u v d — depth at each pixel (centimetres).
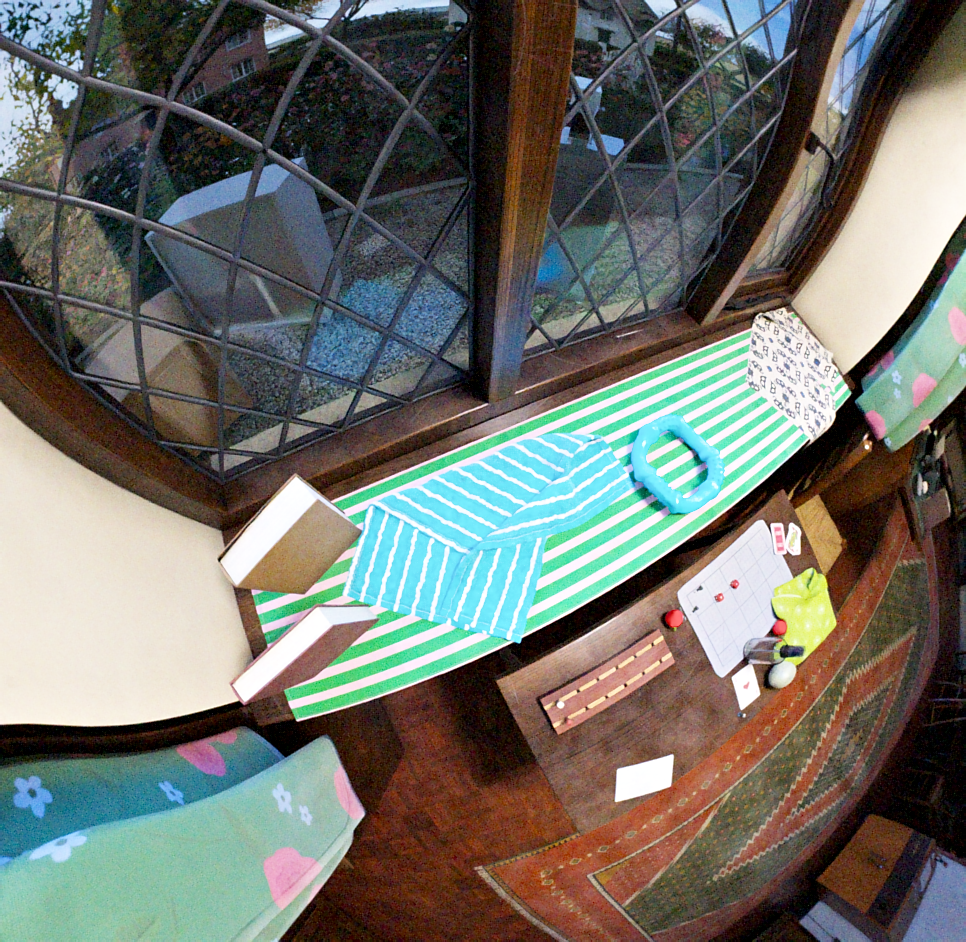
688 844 72.5
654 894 54.3
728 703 50.1
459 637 41.8
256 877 7.6
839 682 97.7
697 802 85.4
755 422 55.1
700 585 60.4
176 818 7.1
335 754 32.4
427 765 101.5
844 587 121.3
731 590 59.6
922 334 28.5
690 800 86.7
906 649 87.7
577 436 49.9
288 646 26.3
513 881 73.4
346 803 27.4
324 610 28.8
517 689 54.0
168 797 11.6
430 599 43.4
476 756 103.5
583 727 50.7
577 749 49.0
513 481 49.6
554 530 46.2
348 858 35.5
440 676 116.5
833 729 83.9
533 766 101.5
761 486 146.5
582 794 44.8
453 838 86.5
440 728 108.1
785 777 78.9
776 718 98.2
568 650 56.8
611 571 45.2
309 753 27.9
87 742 10.4
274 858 11.5
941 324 20.6
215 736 27.0
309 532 34.8
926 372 30.5
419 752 103.8
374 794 65.7
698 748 46.7
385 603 43.0
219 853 7.3
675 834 78.0
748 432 54.2
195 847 5.9
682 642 56.3
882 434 49.5
